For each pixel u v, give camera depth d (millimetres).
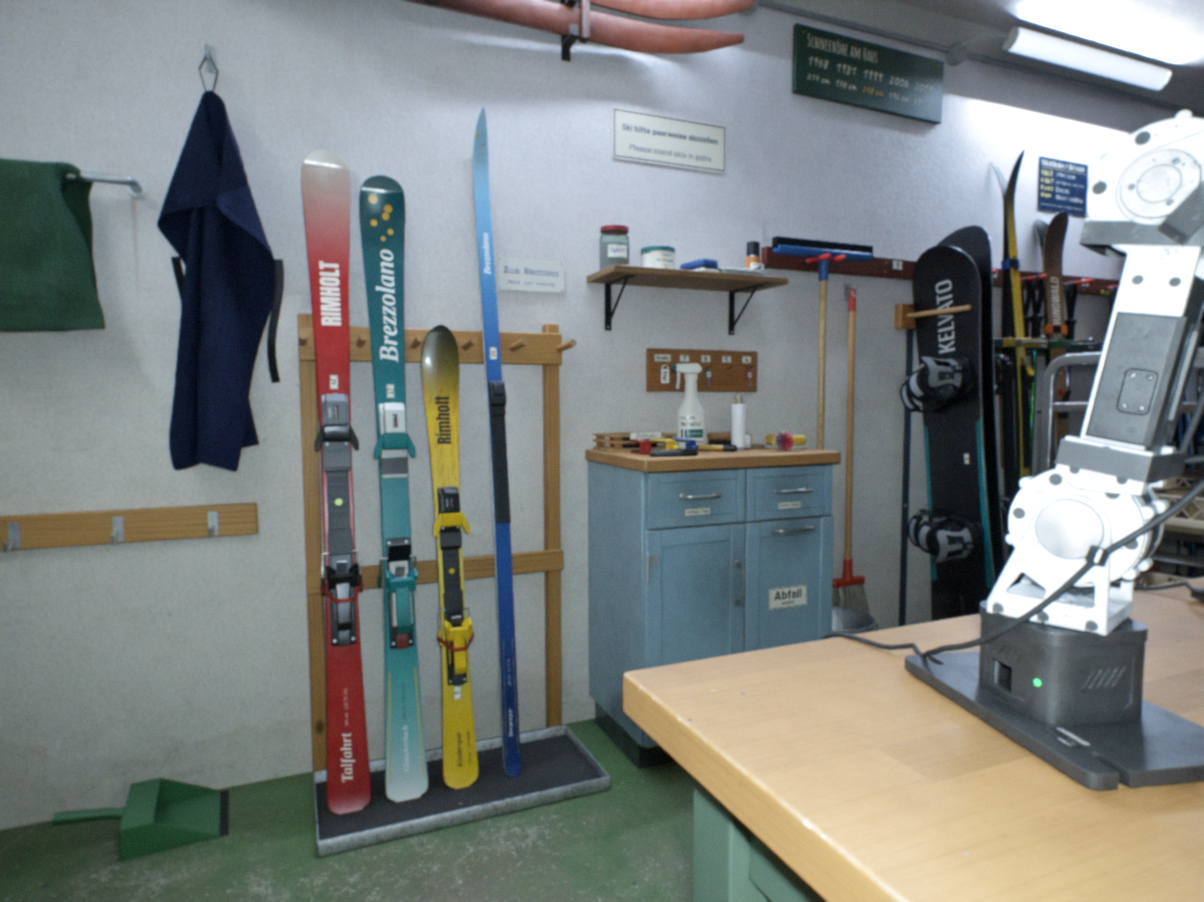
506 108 2076
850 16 2505
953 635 749
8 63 1631
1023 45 2676
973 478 2446
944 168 2737
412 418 2030
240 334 1801
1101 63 2838
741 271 2204
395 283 1932
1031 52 2711
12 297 1554
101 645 1775
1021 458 2734
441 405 1971
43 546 1697
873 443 2689
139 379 1769
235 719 1903
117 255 1735
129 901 1473
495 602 2159
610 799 1844
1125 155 480
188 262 1709
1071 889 361
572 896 1484
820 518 2107
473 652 2143
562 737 2158
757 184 2420
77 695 1762
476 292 2077
